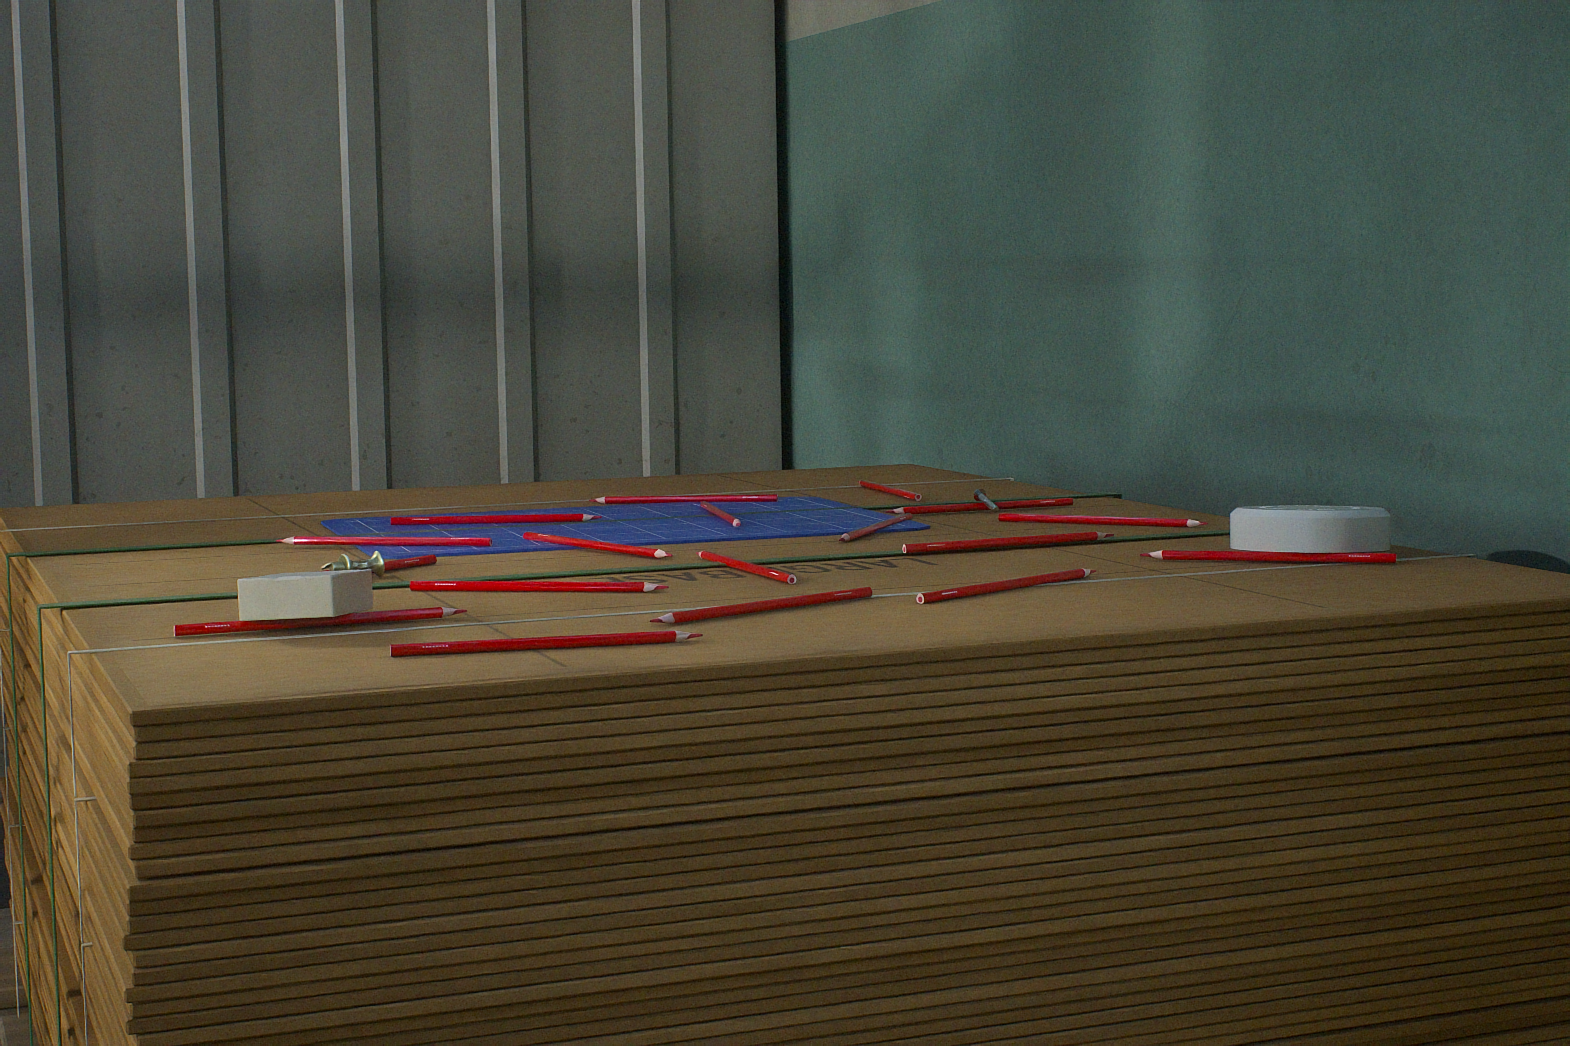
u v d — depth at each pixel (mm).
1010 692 1356
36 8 2835
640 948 1282
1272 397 2110
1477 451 1841
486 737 1248
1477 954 1491
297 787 1217
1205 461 2223
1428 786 1460
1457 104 1842
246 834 1213
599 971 1275
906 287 2851
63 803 1503
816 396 3146
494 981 1255
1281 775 1417
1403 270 1919
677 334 3153
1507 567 1642
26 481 2885
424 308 3034
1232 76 2145
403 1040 1247
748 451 3202
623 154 3106
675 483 2398
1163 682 1392
